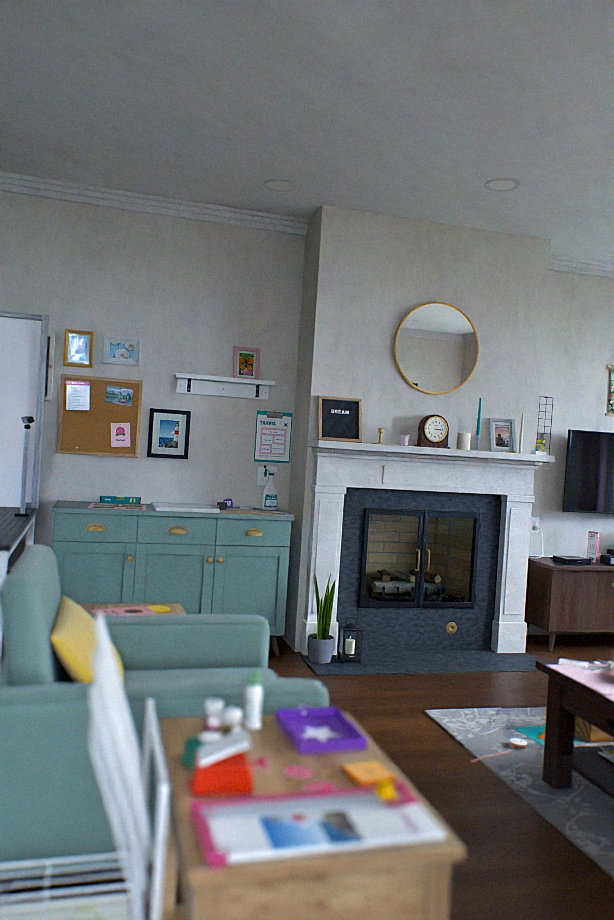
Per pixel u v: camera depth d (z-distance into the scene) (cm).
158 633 242.0
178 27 253.9
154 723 143.6
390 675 395.2
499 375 458.3
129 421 434.0
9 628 174.1
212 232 444.7
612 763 264.5
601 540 523.4
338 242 428.3
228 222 444.9
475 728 324.5
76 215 424.1
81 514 386.1
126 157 373.3
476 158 346.9
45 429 423.2
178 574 401.1
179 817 124.3
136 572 394.4
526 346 462.6
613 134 314.5
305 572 429.2
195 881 109.4
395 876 120.1
